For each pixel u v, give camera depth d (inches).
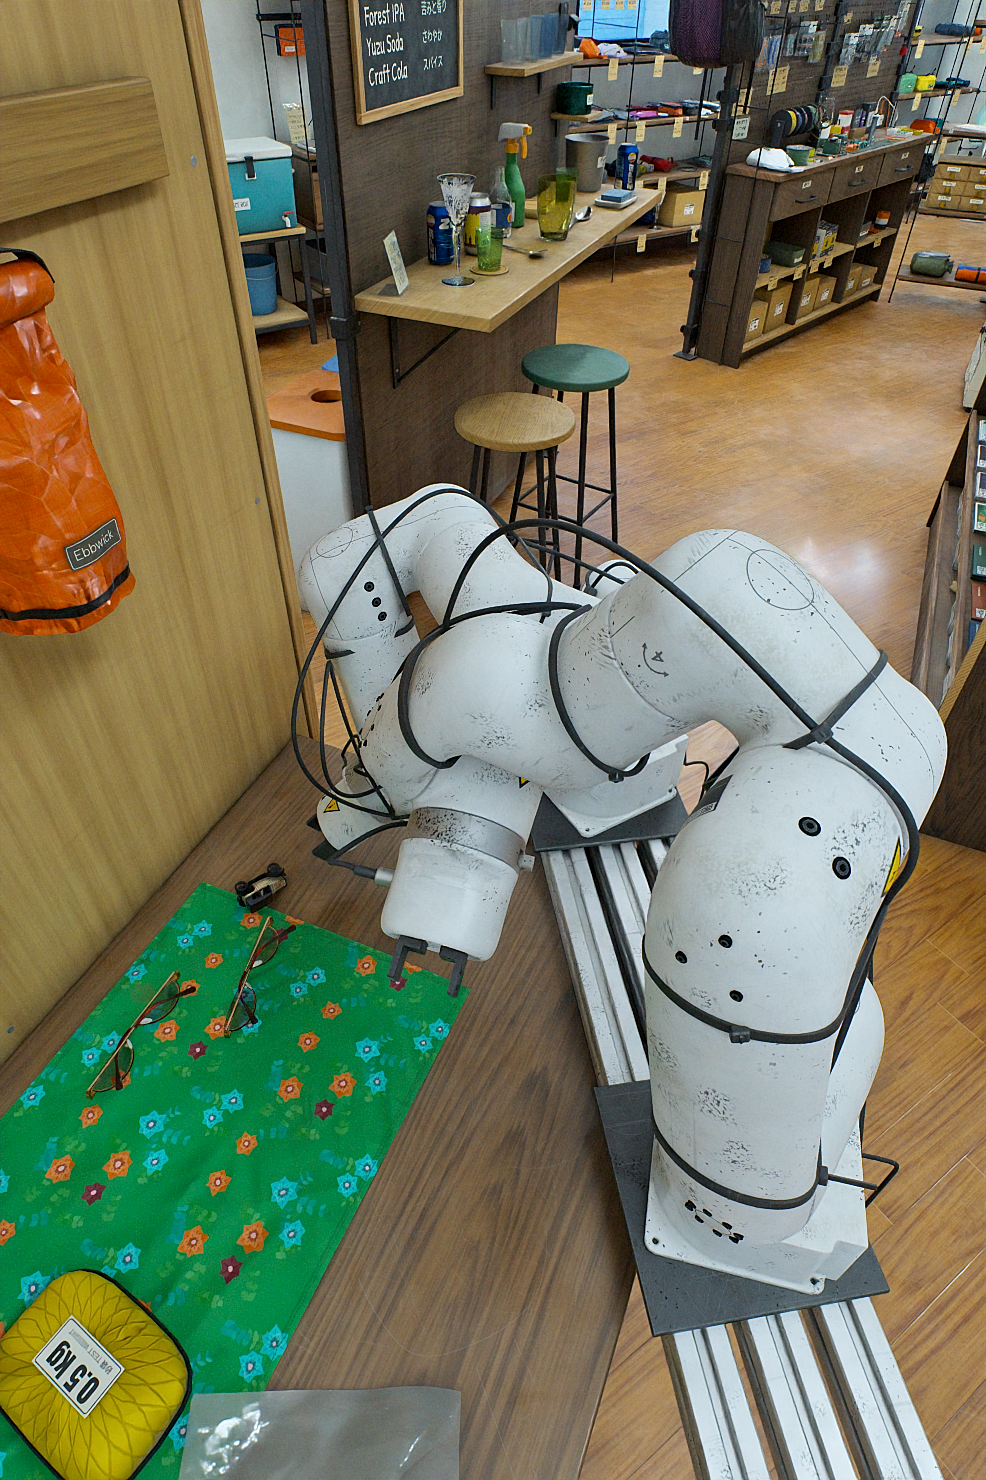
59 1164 28.42
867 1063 18.53
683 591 14.32
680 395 149.86
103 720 30.91
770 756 13.74
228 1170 28.38
